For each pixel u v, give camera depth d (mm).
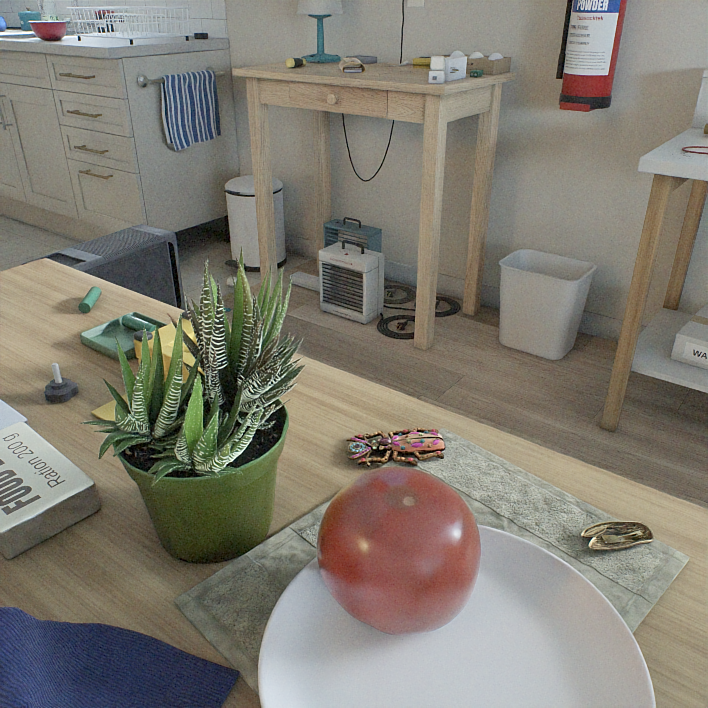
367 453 541
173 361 448
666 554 446
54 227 3415
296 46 2704
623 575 431
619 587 422
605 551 449
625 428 1896
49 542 462
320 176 2737
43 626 377
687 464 1751
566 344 2224
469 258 2461
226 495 411
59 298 828
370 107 2070
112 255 1752
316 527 469
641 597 415
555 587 407
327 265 2473
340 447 558
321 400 621
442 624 368
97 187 2940
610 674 357
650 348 1894
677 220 2090
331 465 536
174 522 422
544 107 2202
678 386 2095
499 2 2159
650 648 387
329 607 399
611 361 2236
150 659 377
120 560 447
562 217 2311
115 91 2596
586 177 2208
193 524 420
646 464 1751
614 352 2292
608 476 524
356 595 359
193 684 363
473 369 2191
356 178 2780
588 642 376
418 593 349
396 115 2028
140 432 429
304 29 2649
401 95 1991
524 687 353
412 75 2089
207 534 426
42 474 483
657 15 1910
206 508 412
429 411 605
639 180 2112
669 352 1873
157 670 371
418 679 357
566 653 372
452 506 371
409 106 1989
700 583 429
